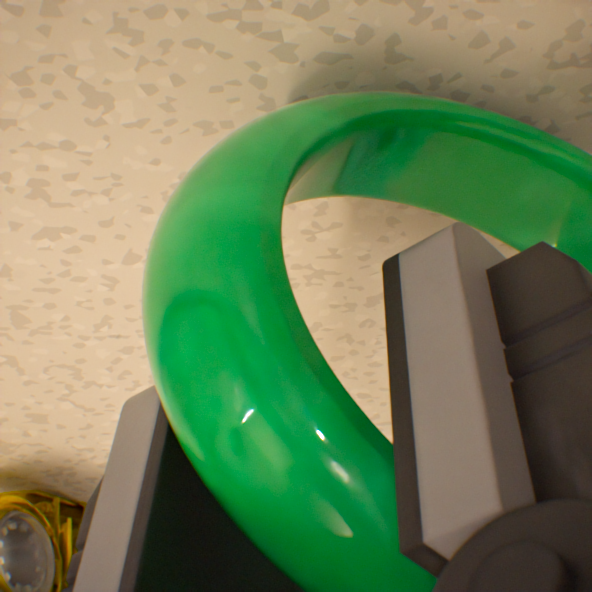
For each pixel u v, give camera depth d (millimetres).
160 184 133
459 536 62
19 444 188
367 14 113
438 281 82
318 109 105
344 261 150
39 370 168
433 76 122
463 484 64
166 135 126
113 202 135
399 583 78
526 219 130
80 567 84
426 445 69
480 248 90
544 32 118
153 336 89
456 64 120
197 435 84
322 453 79
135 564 79
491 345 76
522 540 54
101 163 129
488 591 53
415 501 65
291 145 99
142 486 87
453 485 64
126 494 88
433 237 88
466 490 63
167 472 88
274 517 80
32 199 134
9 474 198
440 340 76
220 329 83
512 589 52
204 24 112
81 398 176
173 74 118
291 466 79
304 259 149
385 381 181
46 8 109
